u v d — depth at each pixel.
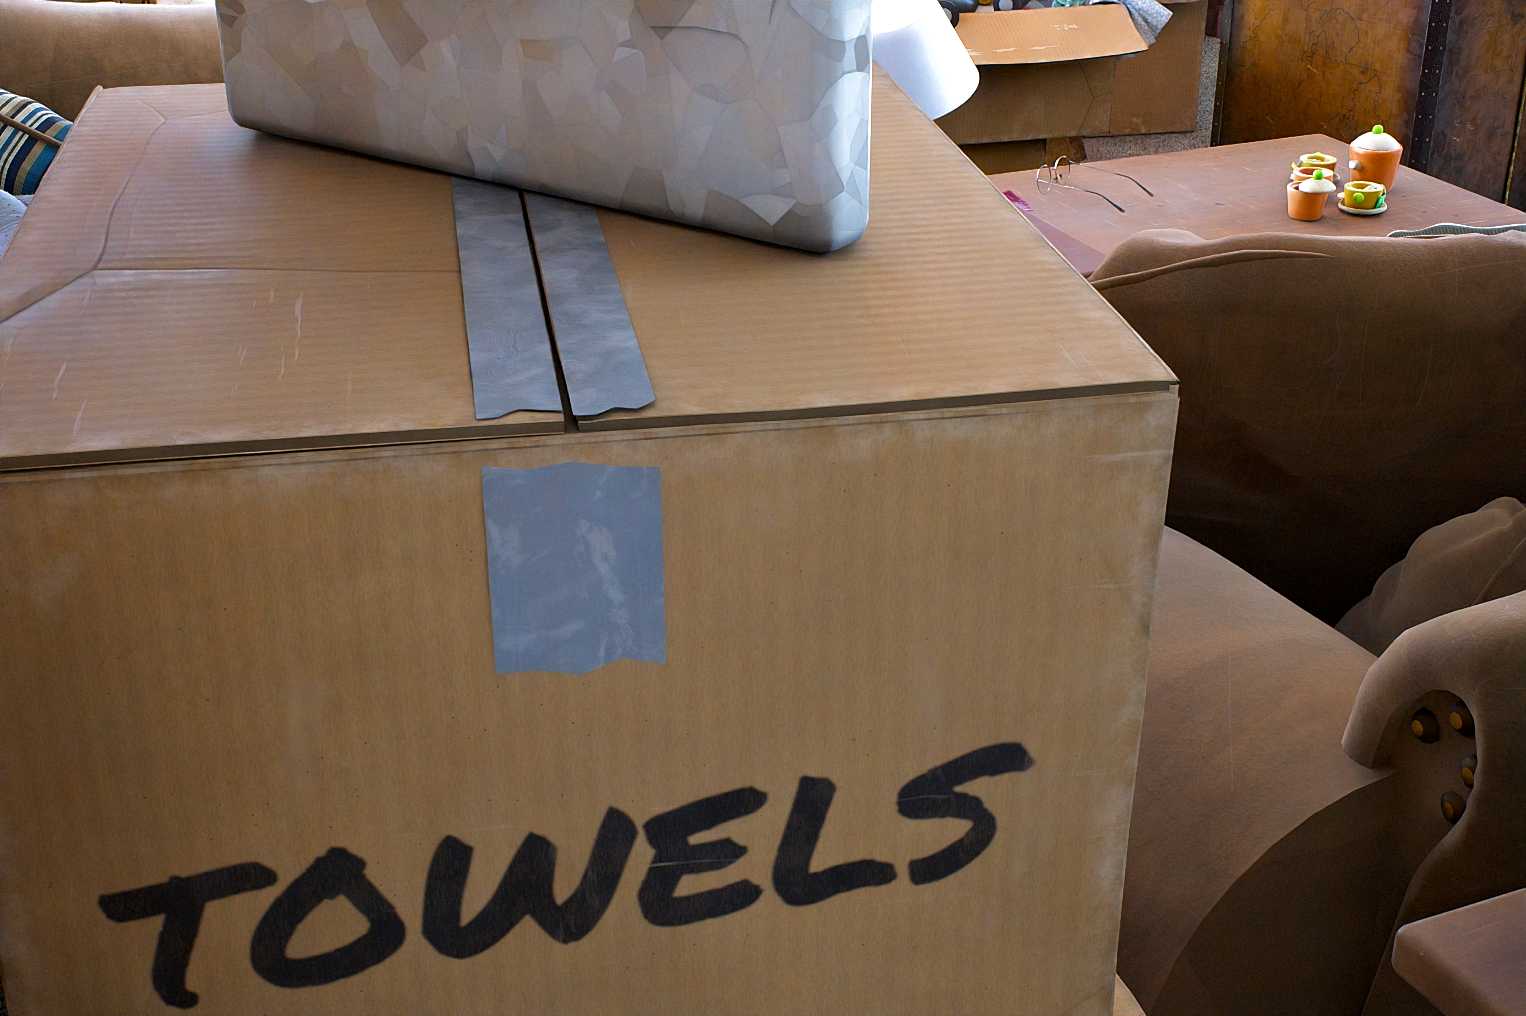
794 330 0.592
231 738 0.553
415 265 0.647
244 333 0.589
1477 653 0.859
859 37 0.627
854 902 0.614
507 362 0.566
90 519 0.518
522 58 0.690
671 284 0.628
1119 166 3.068
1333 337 1.171
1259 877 0.925
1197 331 1.186
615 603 0.554
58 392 0.547
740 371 0.563
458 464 0.529
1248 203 2.891
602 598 0.553
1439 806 0.913
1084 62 3.718
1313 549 1.350
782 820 0.596
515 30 0.687
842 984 0.627
